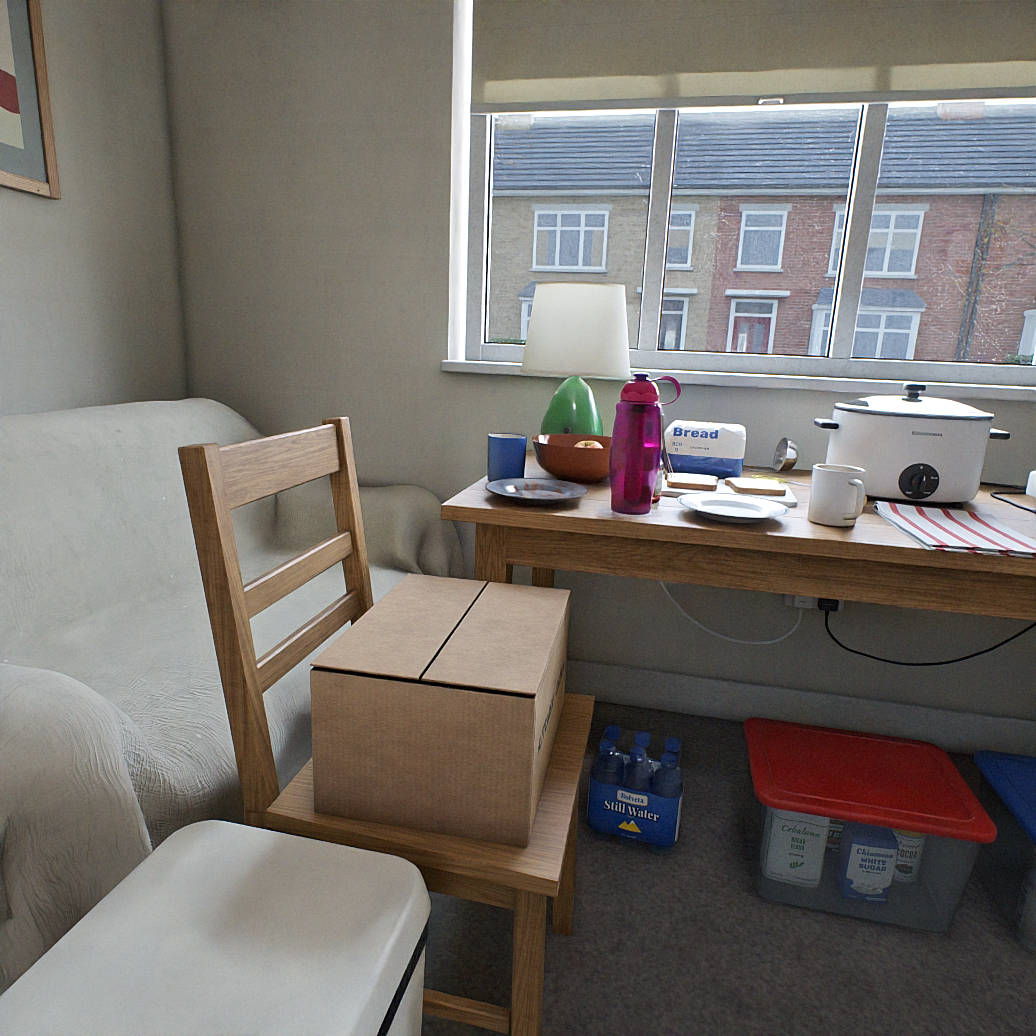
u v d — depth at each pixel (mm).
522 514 1179
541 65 1770
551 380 1896
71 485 1354
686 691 1993
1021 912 1265
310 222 1945
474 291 1943
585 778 1688
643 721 1961
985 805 1650
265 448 894
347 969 599
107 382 1838
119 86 1790
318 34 1828
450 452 2005
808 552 1090
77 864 754
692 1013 1098
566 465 1391
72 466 1358
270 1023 549
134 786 886
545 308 1525
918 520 1213
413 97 1811
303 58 1850
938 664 1787
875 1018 1102
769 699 1945
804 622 1892
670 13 1684
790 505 1304
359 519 1137
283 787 1217
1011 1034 1085
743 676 1963
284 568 929
